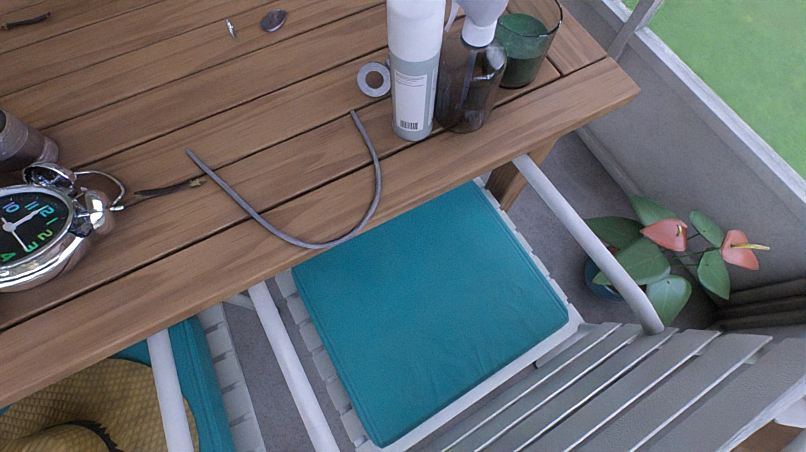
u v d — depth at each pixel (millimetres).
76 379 604
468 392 666
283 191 442
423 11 305
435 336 641
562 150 1319
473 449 491
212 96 494
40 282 366
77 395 591
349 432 640
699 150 975
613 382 1040
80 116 481
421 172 452
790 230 861
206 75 507
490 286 674
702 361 399
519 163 600
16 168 424
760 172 847
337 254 697
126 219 428
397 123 449
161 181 447
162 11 552
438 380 616
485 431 518
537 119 482
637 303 510
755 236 941
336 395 660
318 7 555
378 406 603
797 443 260
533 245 1187
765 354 357
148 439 567
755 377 336
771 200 870
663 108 1015
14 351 375
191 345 636
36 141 431
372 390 611
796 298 883
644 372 439
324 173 451
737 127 865
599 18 1072
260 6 560
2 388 362
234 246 417
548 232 1204
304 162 457
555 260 1169
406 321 650
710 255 821
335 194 441
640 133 1118
